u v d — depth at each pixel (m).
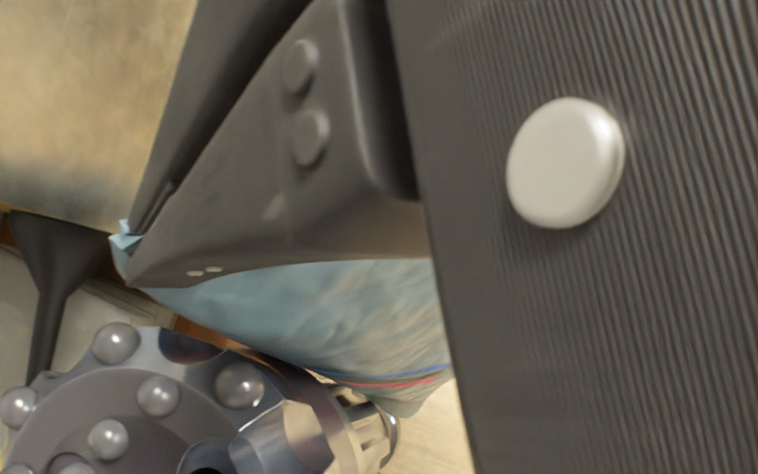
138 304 0.602
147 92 0.337
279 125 0.053
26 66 0.259
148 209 0.097
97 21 0.287
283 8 0.056
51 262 0.466
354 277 0.153
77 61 0.285
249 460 0.213
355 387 0.299
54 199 0.300
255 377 0.207
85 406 0.223
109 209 0.339
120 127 0.327
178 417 0.212
